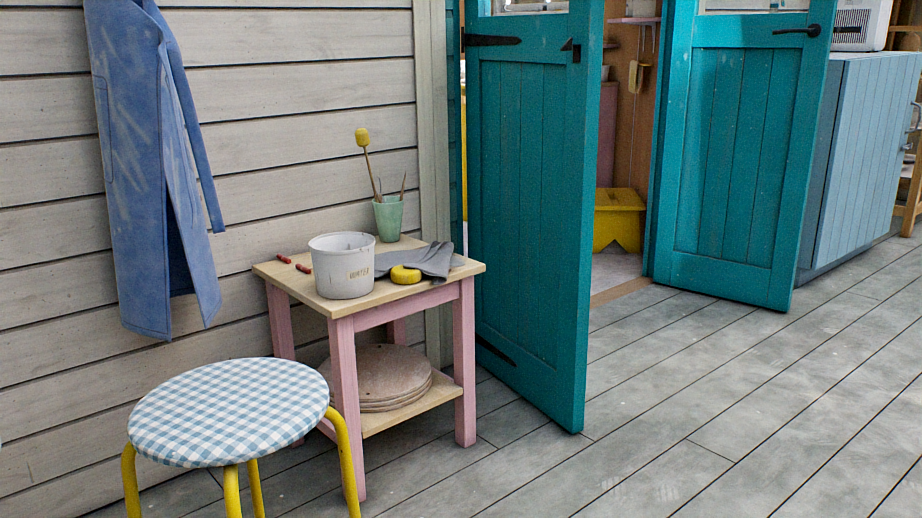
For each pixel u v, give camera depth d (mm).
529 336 1887
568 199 1613
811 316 2491
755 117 2403
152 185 1255
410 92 1820
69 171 1338
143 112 1218
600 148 3582
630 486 1593
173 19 1395
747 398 1956
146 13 1168
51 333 1388
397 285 1479
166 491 1604
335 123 1696
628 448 1735
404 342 1923
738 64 2393
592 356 2220
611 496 1560
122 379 1504
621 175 3669
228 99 1508
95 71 1248
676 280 2751
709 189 2578
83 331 1427
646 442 1759
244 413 1106
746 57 2370
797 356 2196
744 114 2424
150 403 1141
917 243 3280
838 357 2184
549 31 1562
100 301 1435
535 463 1682
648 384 2041
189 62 1435
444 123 1907
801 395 1967
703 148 2551
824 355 2199
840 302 2610
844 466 1650
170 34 1211
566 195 1617
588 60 1467
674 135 2595
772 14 2269
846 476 1614
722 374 2092
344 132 1719
